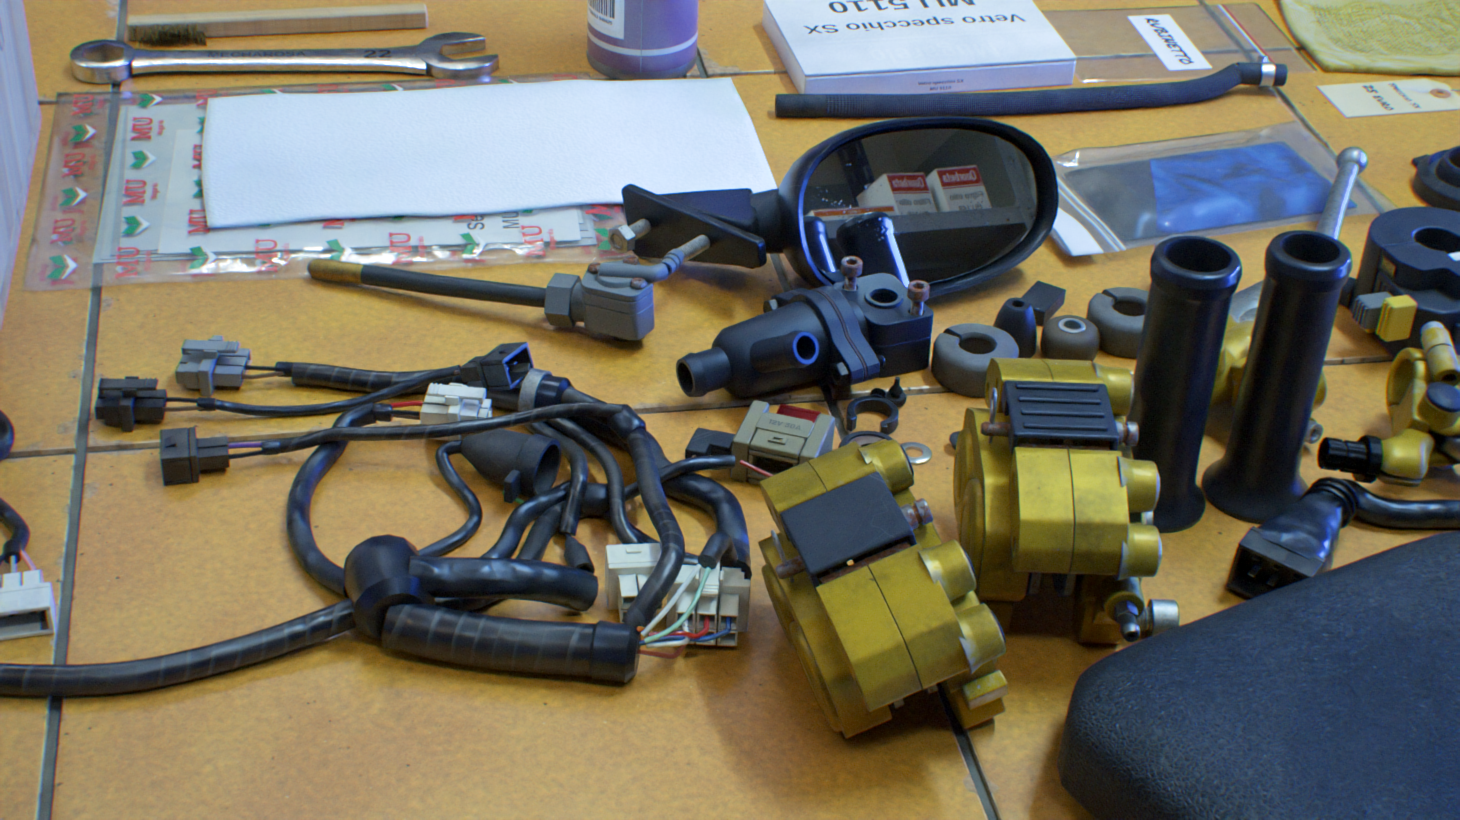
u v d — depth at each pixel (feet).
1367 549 3.047
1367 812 2.393
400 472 3.099
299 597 2.865
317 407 3.198
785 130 4.010
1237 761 2.455
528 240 3.617
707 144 3.929
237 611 2.837
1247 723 2.504
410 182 3.716
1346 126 4.116
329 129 3.879
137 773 2.589
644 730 2.685
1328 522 2.966
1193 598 2.941
